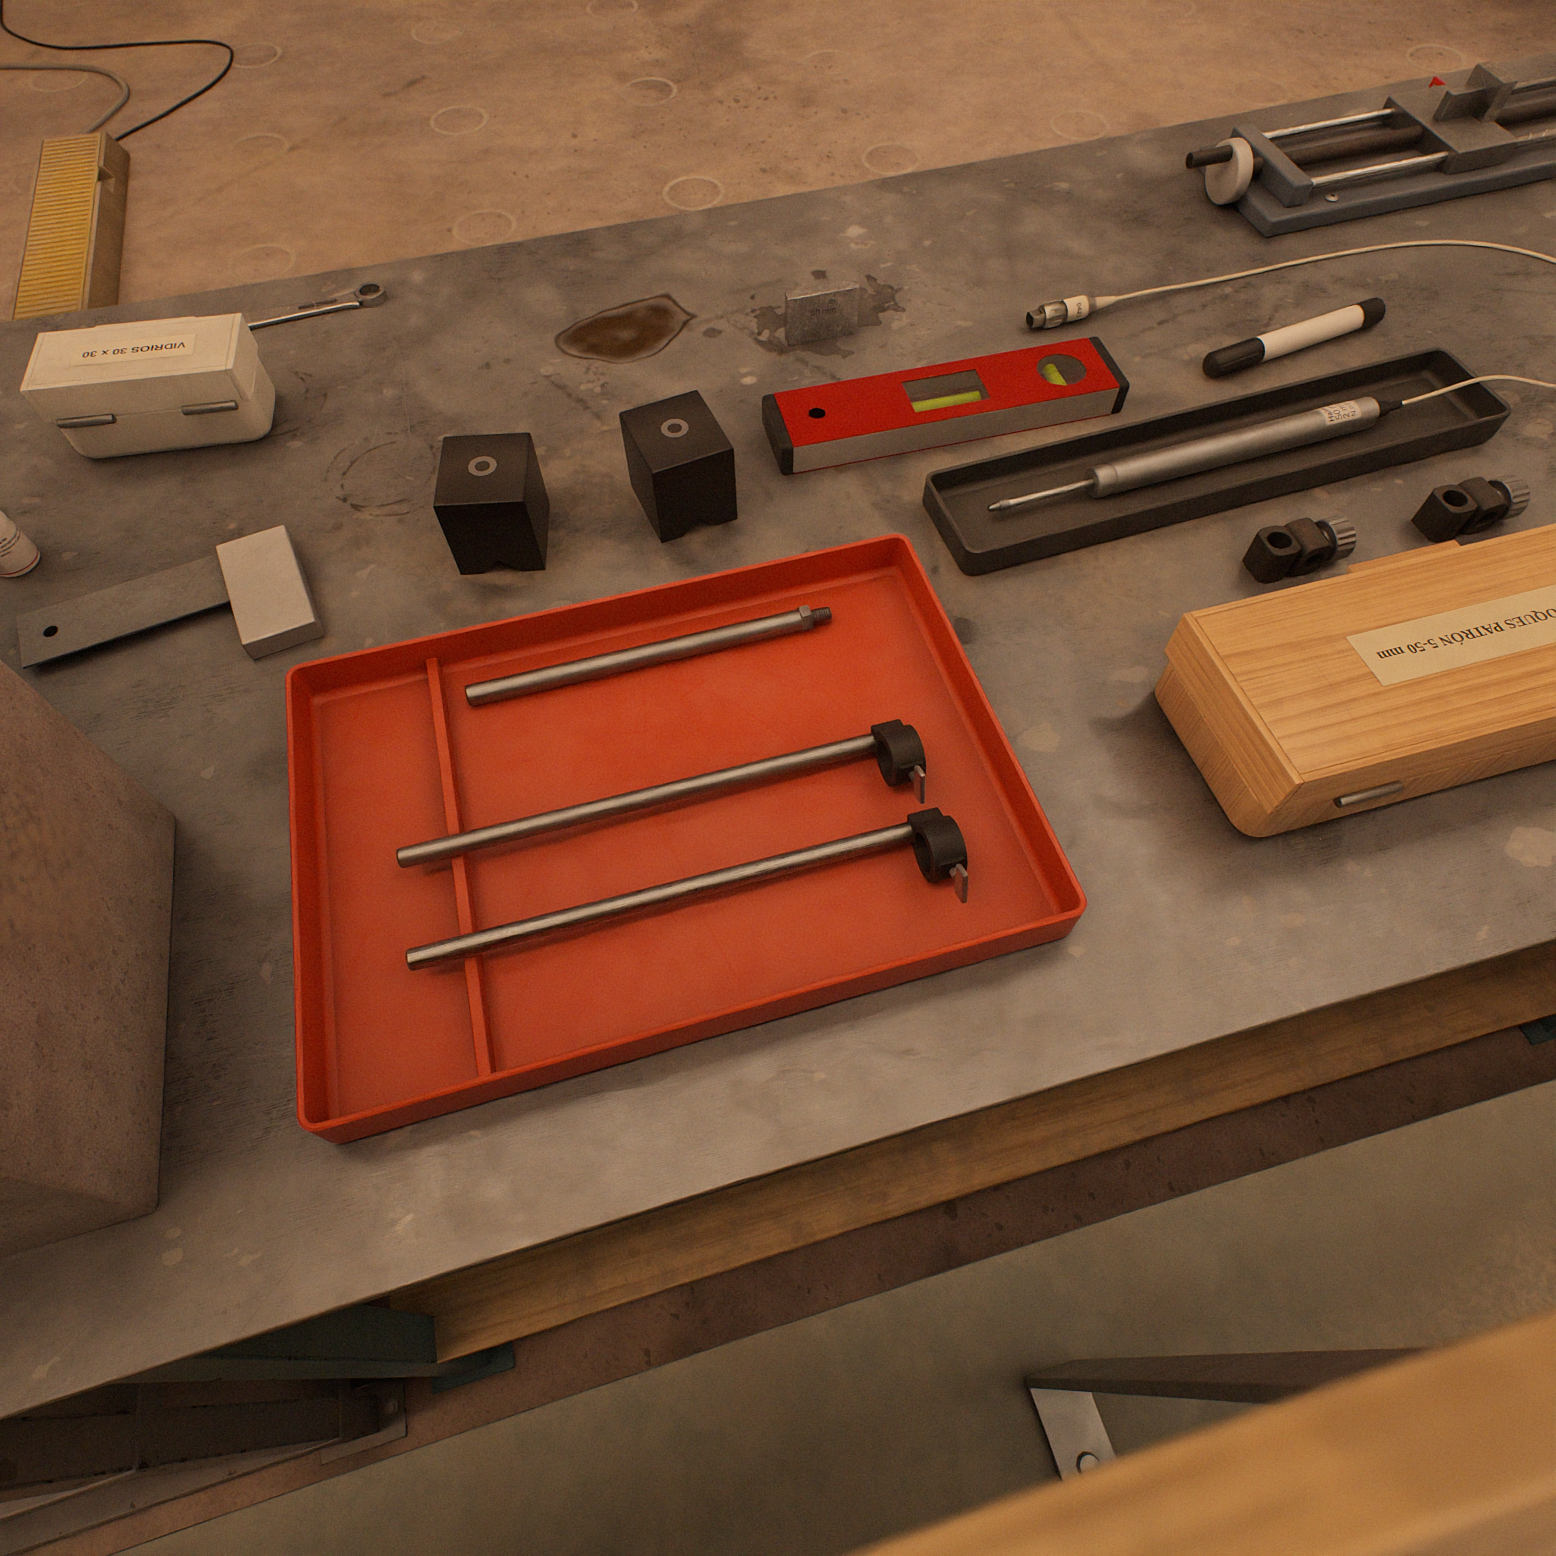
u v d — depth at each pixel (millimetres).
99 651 553
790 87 2618
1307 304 701
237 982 450
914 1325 427
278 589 557
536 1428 410
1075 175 794
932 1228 1173
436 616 563
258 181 2410
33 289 2084
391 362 684
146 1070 415
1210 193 766
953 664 519
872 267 734
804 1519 393
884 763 495
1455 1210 449
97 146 2385
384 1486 401
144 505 613
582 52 2735
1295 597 481
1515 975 1116
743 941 452
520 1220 396
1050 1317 428
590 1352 1113
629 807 473
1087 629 551
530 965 448
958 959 435
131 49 2763
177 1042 437
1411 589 482
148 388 597
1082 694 527
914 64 2671
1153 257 734
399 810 492
